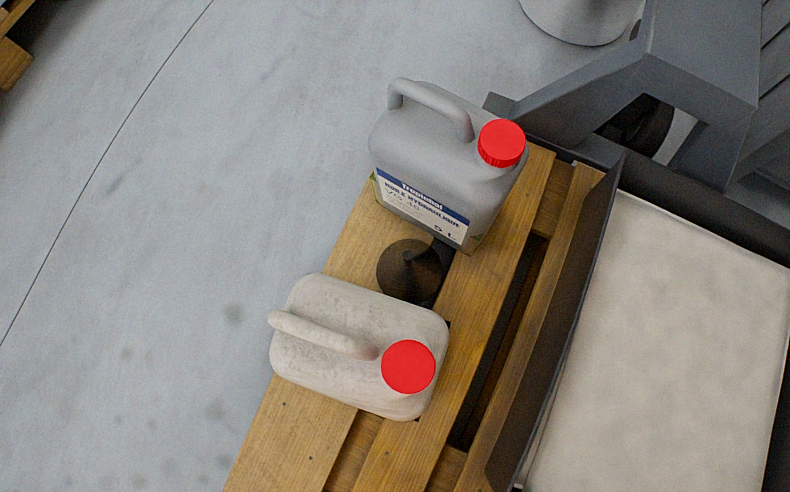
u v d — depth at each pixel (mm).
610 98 572
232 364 777
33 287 814
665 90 504
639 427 517
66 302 806
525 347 647
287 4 1018
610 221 598
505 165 443
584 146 746
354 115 921
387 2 1014
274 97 937
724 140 527
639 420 520
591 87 571
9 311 798
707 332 550
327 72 954
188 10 1025
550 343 559
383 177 559
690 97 491
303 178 880
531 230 734
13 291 811
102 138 917
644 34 488
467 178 472
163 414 746
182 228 852
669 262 580
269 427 613
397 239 695
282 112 925
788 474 472
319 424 616
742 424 512
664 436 512
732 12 489
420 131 484
